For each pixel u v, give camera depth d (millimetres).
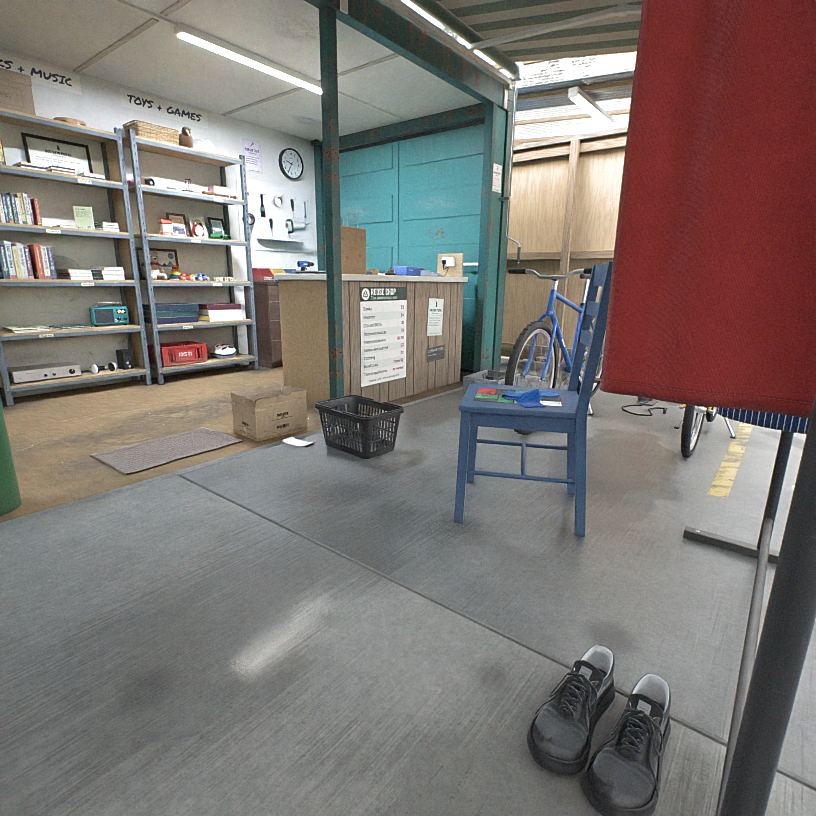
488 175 3943
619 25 2939
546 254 4646
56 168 3424
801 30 392
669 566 1573
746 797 447
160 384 4127
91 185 3743
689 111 453
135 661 1154
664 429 3059
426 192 4673
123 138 3729
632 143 476
